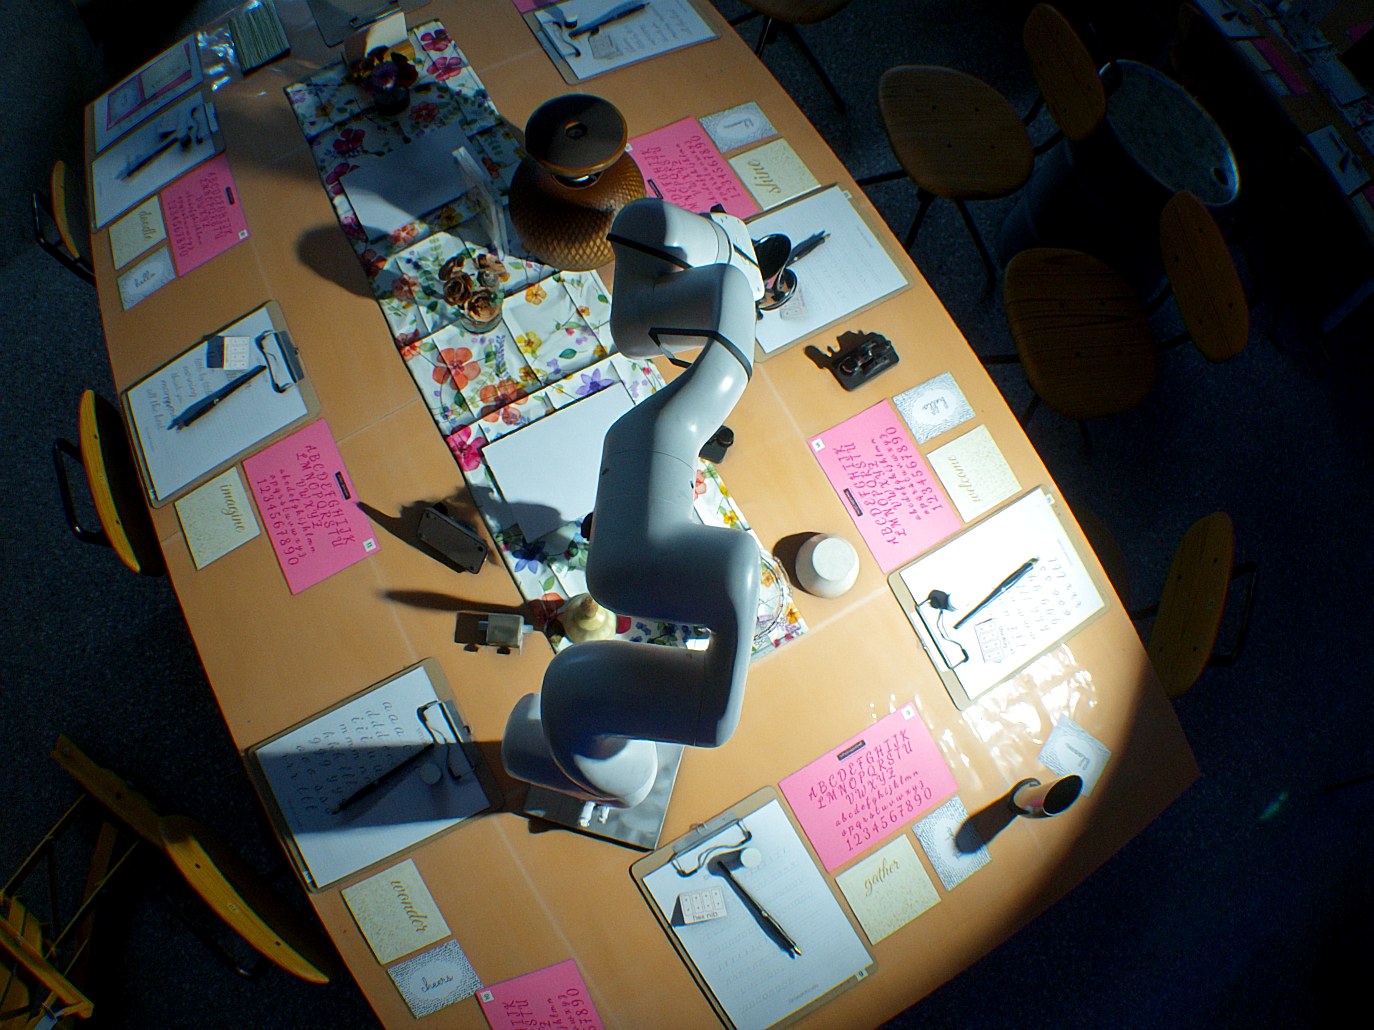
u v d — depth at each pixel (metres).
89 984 1.682
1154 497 2.365
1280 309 2.485
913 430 1.524
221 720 2.034
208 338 1.475
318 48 1.665
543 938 1.277
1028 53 1.906
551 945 1.275
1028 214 2.312
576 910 1.292
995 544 1.478
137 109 1.608
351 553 1.402
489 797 1.323
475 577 1.409
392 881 1.278
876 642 1.428
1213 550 1.554
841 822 1.352
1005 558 1.474
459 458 1.453
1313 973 1.997
